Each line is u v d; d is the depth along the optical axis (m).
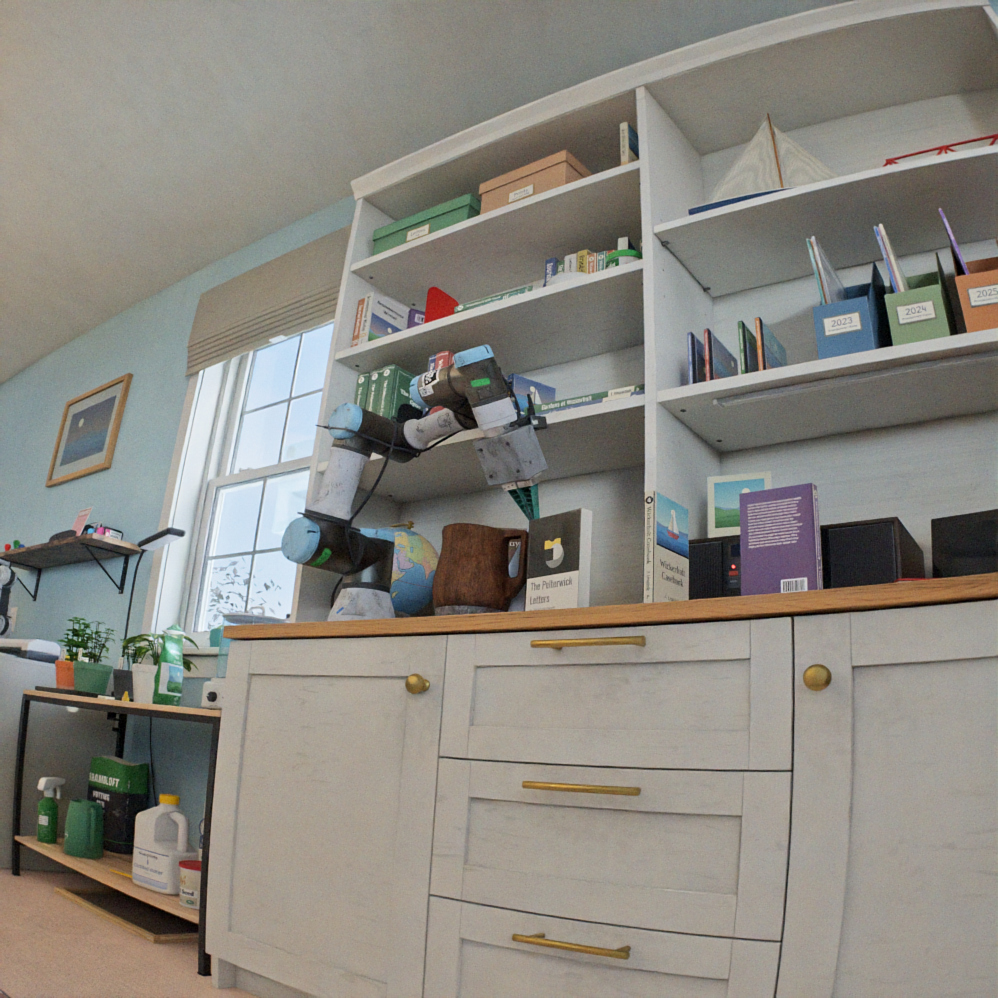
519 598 1.401
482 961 1.090
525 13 1.866
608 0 1.801
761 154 1.582
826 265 1.359
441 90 2.172
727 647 1.035
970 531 1.191
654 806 1.022
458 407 1.411
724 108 1.671
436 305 1.885
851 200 1.337
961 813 0.811
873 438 1.425
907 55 1.408
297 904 1.317
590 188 1.648
